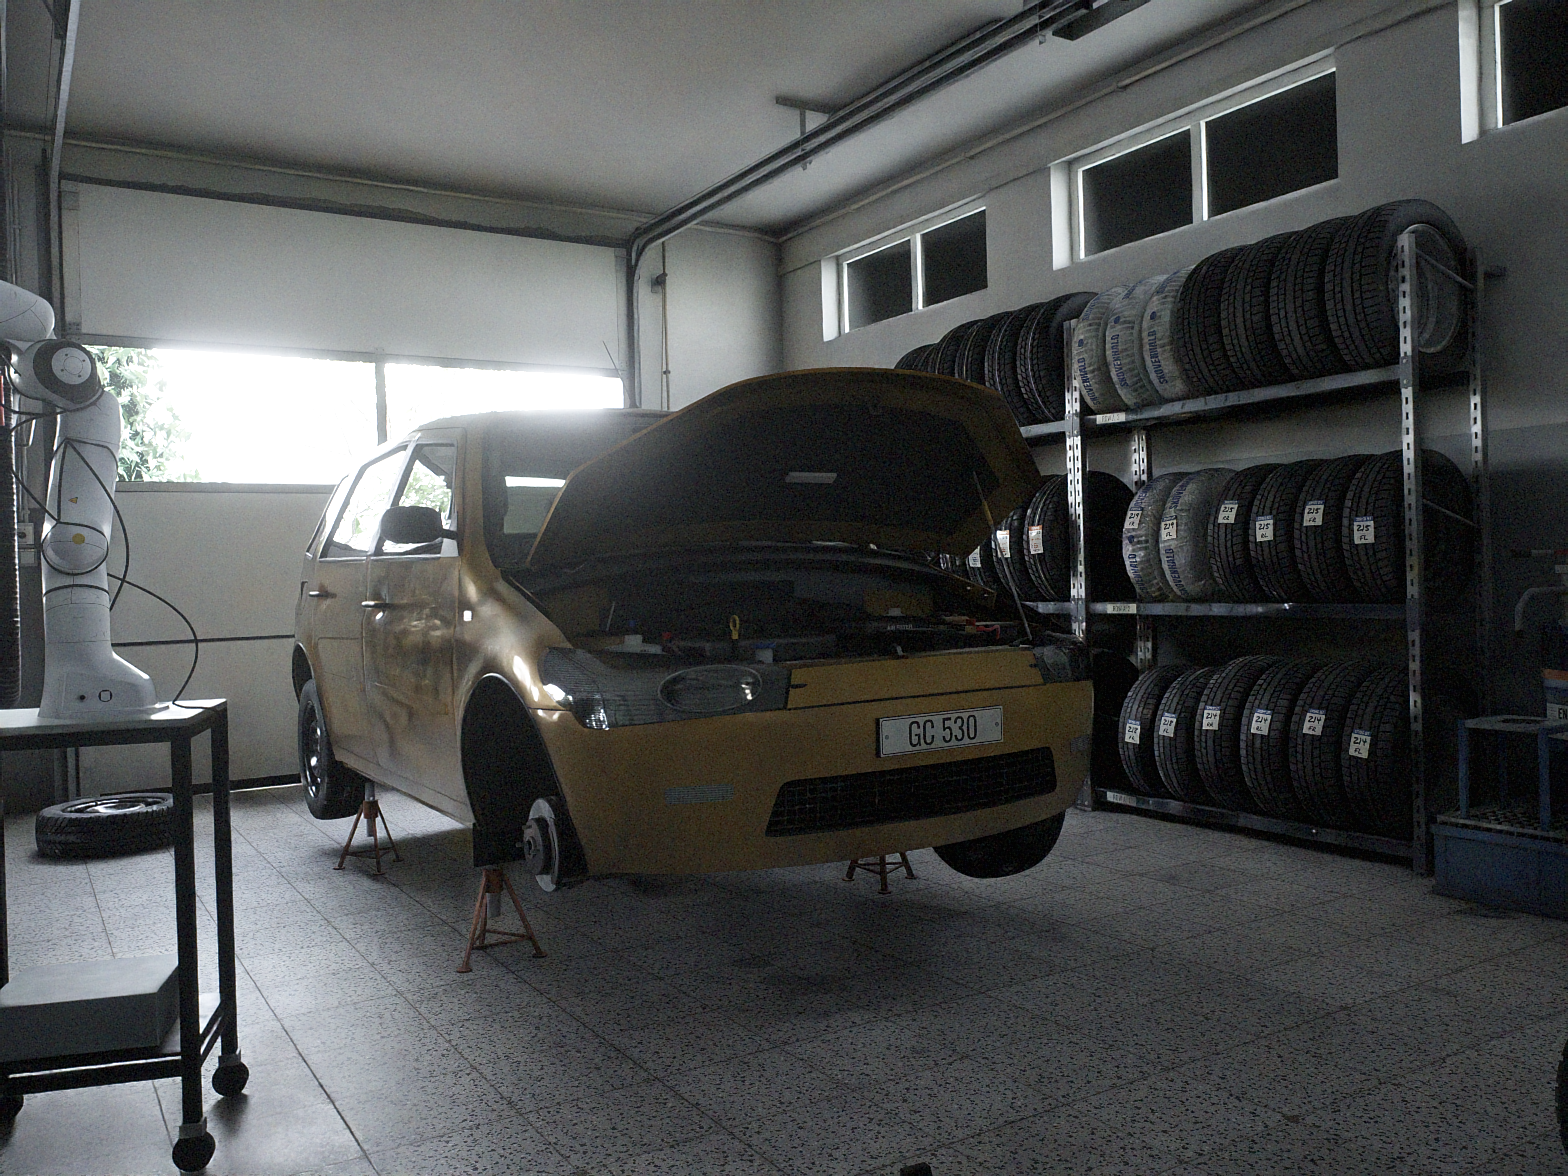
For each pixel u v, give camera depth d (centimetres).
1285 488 455.3
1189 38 557.9
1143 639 566.7
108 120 616.8
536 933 379.9
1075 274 621.9
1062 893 408.1
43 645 623.3
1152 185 599.2
